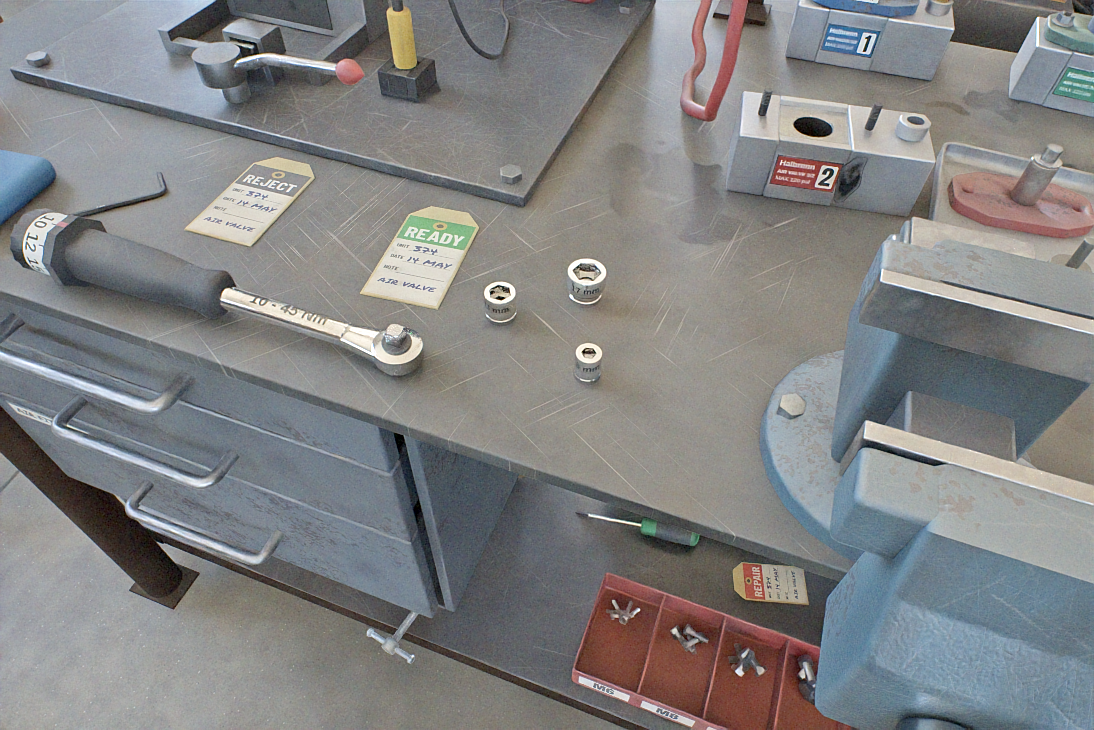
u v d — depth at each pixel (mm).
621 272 543
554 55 735
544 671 1001
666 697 979
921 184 570
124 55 714
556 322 508
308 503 667
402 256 547
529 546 1121
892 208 591
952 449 245
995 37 1533
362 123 645
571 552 1117
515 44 748
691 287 534
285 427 563
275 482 658
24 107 670
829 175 580
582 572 1096
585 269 516
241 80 650
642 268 547
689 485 425
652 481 426
